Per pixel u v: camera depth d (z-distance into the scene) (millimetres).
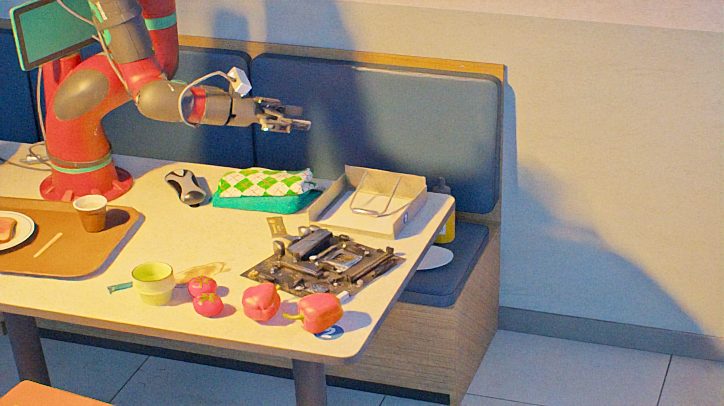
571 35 3212
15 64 3706
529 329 3762
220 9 3467
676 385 3545
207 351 3591
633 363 3637
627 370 3610
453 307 3235
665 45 3154
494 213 3568
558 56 3255
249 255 2873
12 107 3785
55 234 2969
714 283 3502
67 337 3786
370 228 2951
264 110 2826
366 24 3363
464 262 3335
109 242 2932
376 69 3379
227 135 3612
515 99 3361
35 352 3299
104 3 2770
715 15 3074
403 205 3039
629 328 3655
